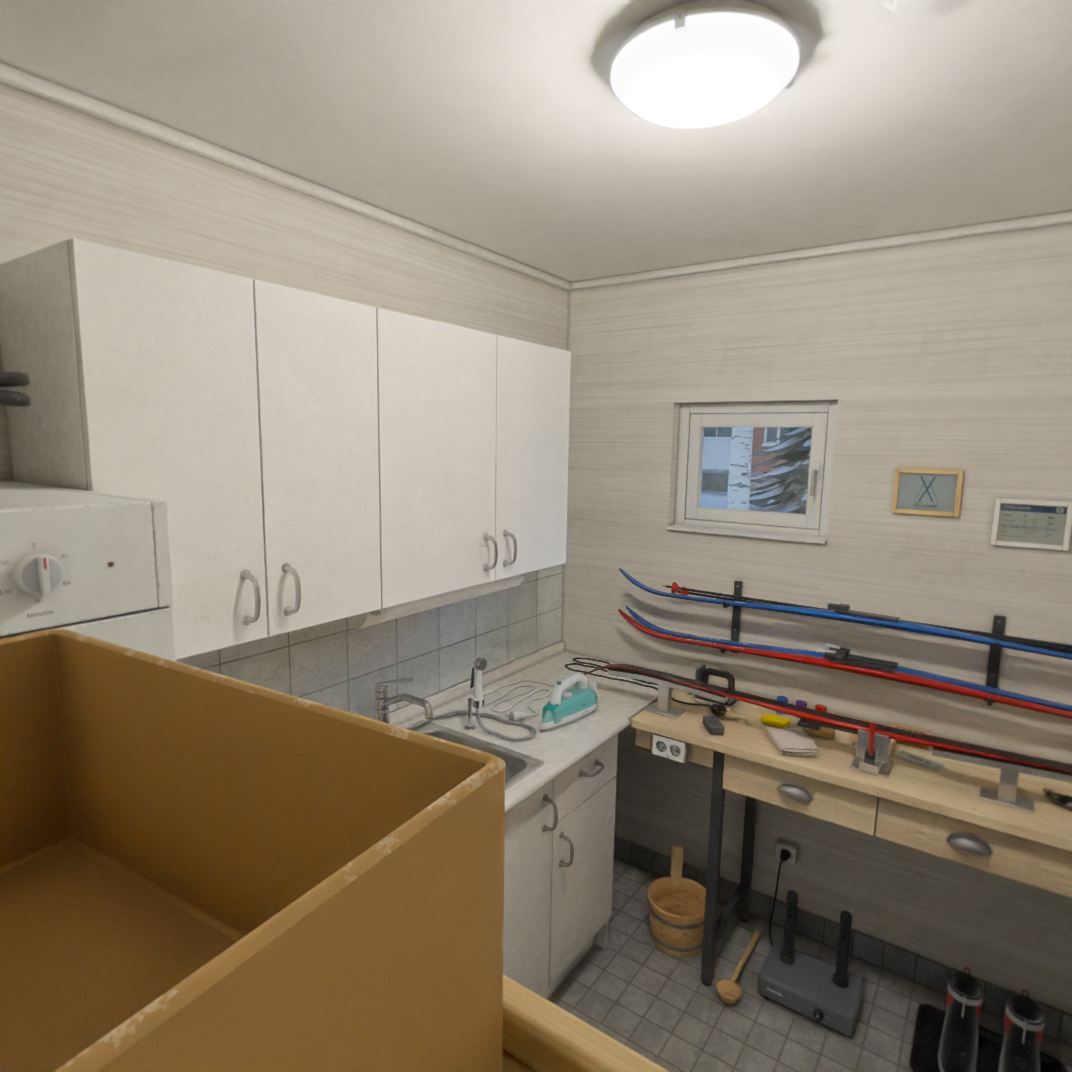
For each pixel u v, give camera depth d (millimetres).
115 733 174
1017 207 1849
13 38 1145
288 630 1454
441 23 1082
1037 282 1943
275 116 1405
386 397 1617
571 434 2900
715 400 2522
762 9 1026
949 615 2160
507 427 2014
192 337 1226
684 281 2541
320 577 1509
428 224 2084
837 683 2380
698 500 2675
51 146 1312
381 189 1801
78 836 191
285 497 1416
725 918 2391
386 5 1040
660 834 2860
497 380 1954
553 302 2747
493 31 1101
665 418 2644
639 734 2336
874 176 1657
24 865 181
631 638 2839
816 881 2499
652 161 1593
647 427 2692
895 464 2202
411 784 123
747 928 2575
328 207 1835
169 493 1219
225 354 1280
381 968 89
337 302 1476
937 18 1047
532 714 2296
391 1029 92
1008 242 1971
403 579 1721
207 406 1261
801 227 2049
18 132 1267
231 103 1353
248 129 1466
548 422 2189
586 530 2909
